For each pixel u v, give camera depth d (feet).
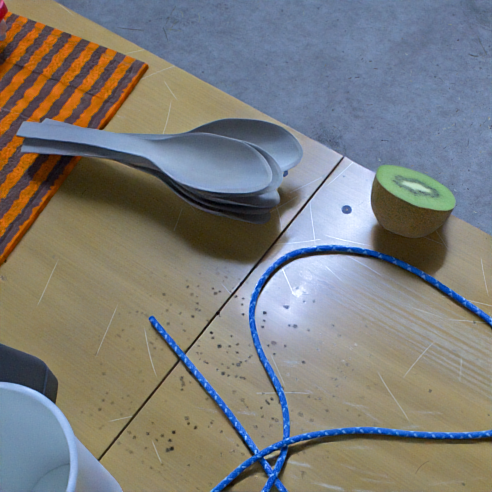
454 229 1.433
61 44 1.644
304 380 1.317
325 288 1.390
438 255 1.411
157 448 1.275
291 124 5.224
